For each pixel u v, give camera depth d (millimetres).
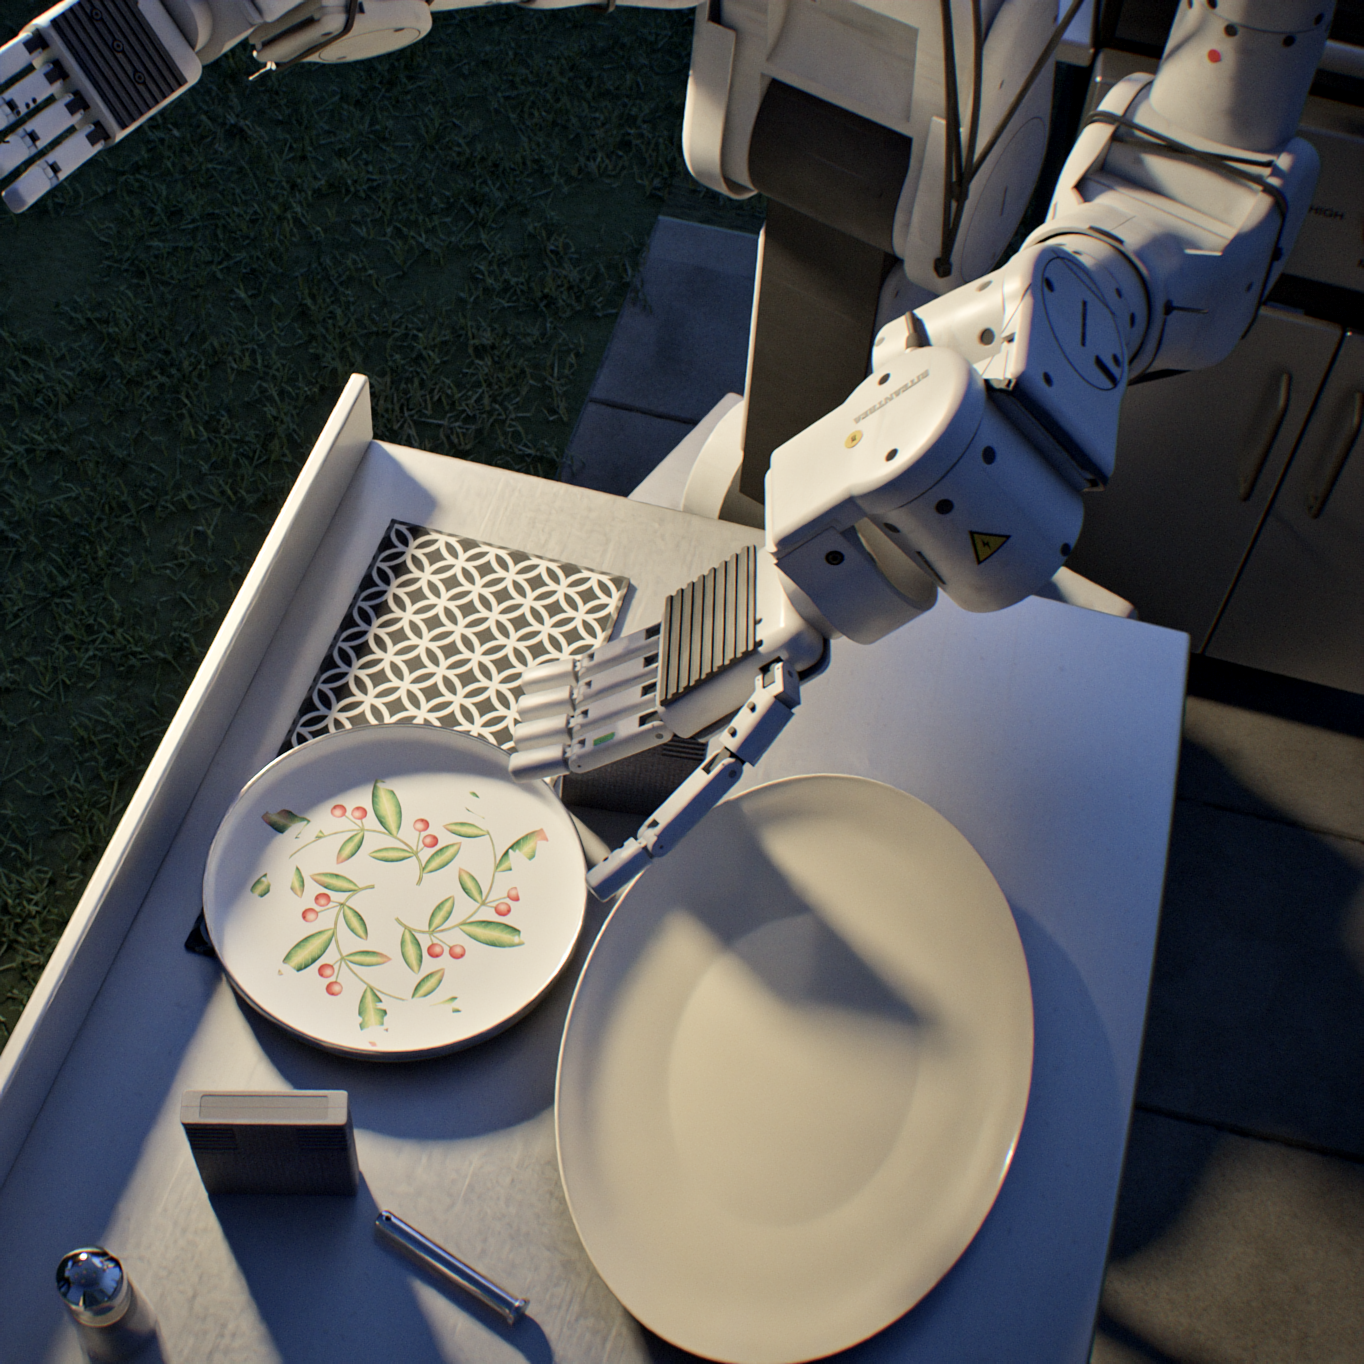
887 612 800
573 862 1050
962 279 1223
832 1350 840
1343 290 1665
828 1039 972
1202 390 1805
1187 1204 1763
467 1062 985
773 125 1236
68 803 2165
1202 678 2193
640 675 903
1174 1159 1796
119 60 984
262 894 1054
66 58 966
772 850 1043
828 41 1182
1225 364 1769
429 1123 964
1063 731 1097
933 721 1109
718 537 1214
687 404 2544
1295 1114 1814
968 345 802
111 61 980
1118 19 1664
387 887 1053
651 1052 973
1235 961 1939
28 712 2257
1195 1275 1712
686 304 2674
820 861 1039
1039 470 766
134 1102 980
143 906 1060
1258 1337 1662
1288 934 1954
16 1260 924
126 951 1041
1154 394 1833
